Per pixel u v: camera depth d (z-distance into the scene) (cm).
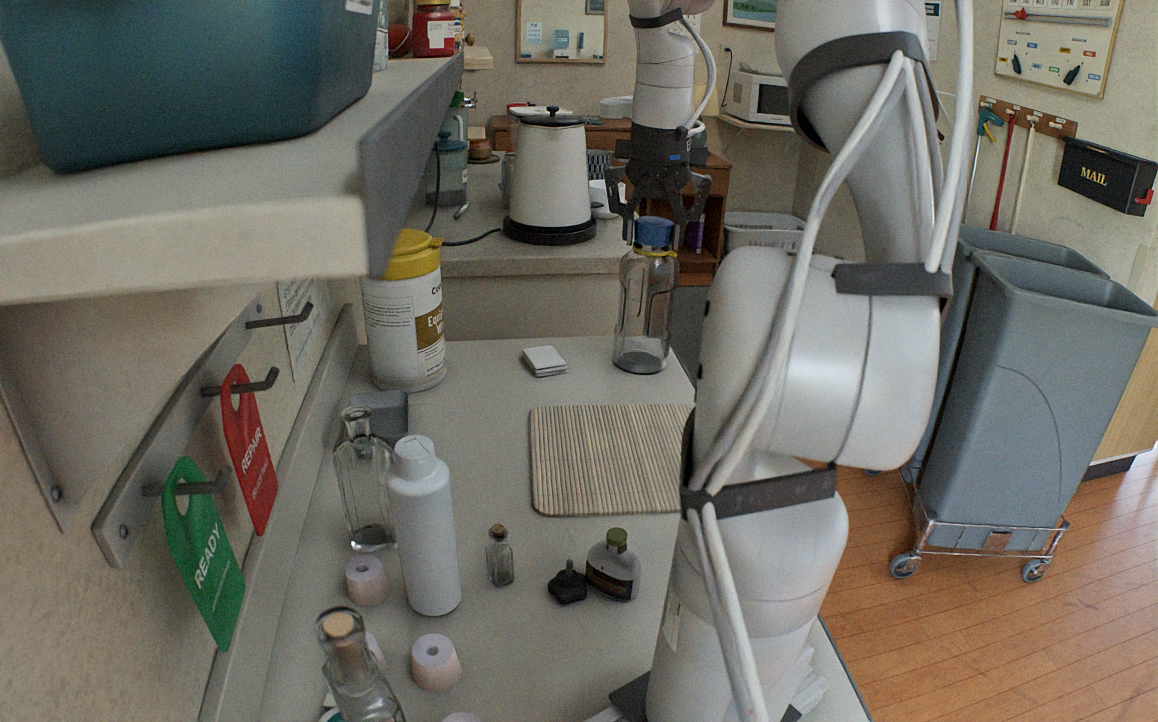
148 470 32.5
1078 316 116.3
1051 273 136.0
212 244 12.7
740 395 25.5
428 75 48.2
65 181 17.2
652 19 65.2
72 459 23.3
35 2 14.5
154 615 32.2
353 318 94.6
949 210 21.6
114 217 12.2
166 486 30.2
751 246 27.9
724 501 27.4
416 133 20.5
